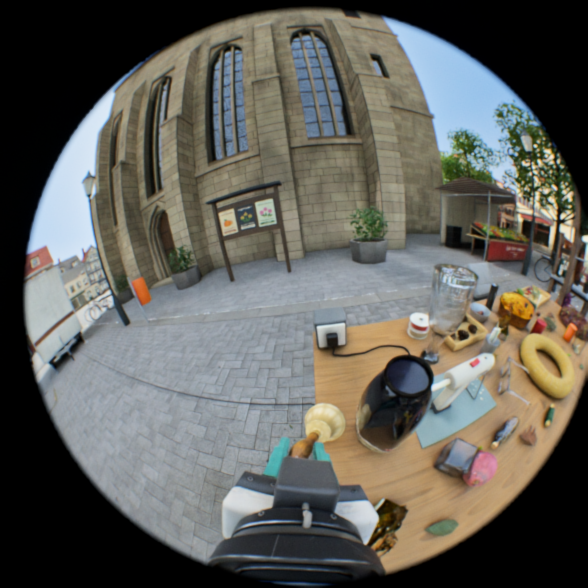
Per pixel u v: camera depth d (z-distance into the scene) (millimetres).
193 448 676
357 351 493
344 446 245
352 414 311
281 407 1057
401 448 210
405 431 131
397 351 457
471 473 78
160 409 909
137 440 538
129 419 680
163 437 676
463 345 378
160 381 1219
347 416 309
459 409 229
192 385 1229
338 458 223
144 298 2422
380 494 136
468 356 349
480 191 3504
